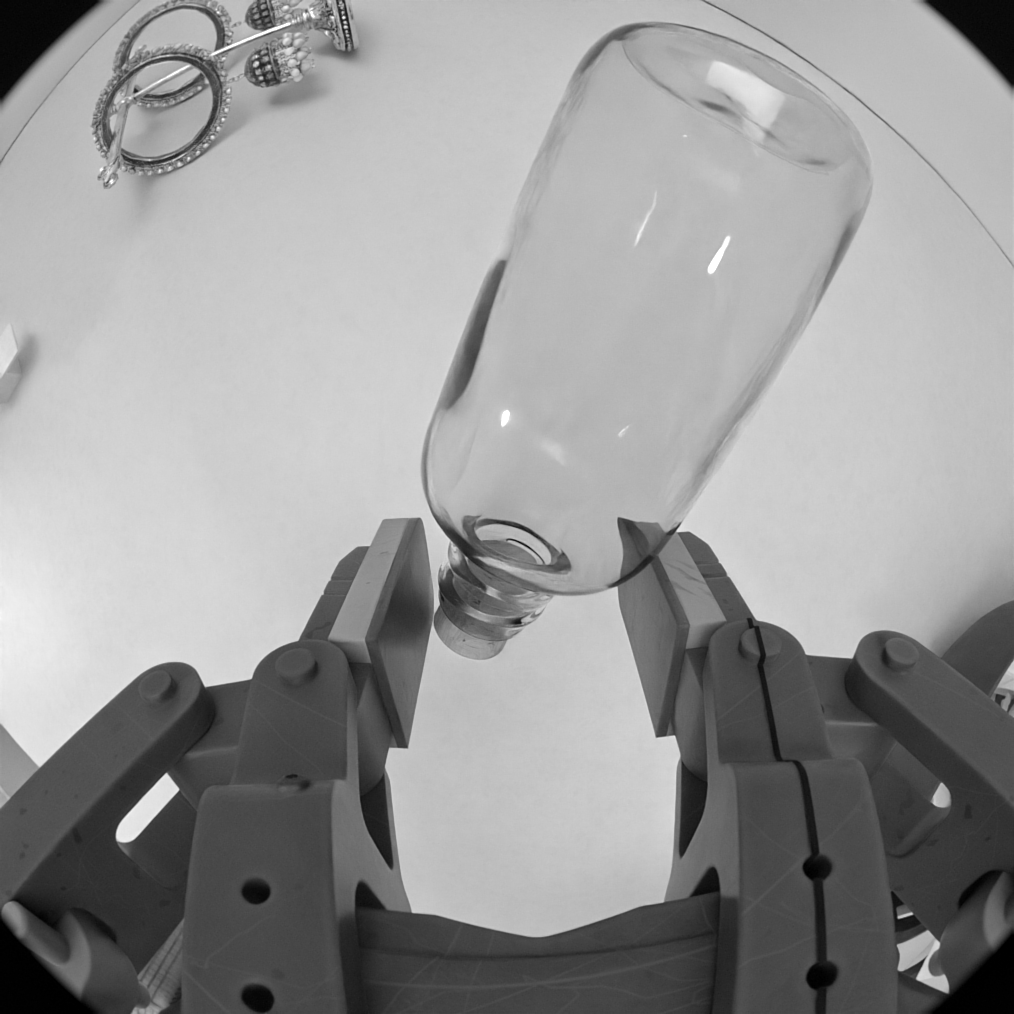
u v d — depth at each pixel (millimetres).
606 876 212
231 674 197
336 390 193
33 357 180
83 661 191
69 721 192
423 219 190
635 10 187
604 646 204
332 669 54
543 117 190
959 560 215
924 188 202
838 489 207
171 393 188
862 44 147
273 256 188
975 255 207
